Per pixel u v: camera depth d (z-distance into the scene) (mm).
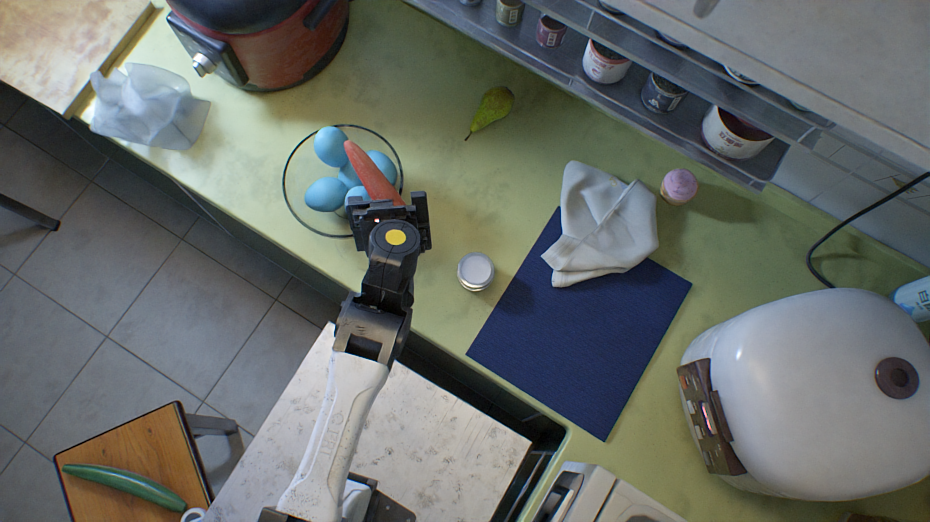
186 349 1939
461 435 1210
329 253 1231
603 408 1156
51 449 1871
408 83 1317
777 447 906
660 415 1157
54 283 1989
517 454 1202
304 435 1211
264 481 1192
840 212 1179
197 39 1150
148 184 2066
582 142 1284
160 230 2029
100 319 1962
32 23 1323
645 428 1152
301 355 1934
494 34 1083
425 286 1215
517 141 1285
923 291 1095
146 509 1415
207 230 2029
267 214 1250
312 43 1223
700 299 1207
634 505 820
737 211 1249
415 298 1209
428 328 1196
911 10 385
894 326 946
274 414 1221
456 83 1316
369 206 913
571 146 1282
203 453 1867
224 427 1766
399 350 818
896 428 908
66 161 2085
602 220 1216
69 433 1882
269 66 1213
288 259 1615
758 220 1244
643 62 933
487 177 1267
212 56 1180
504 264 1225
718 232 1239
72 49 1308
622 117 1077
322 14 1160
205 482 1431
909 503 1121
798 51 454
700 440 1068
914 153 474
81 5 1333
